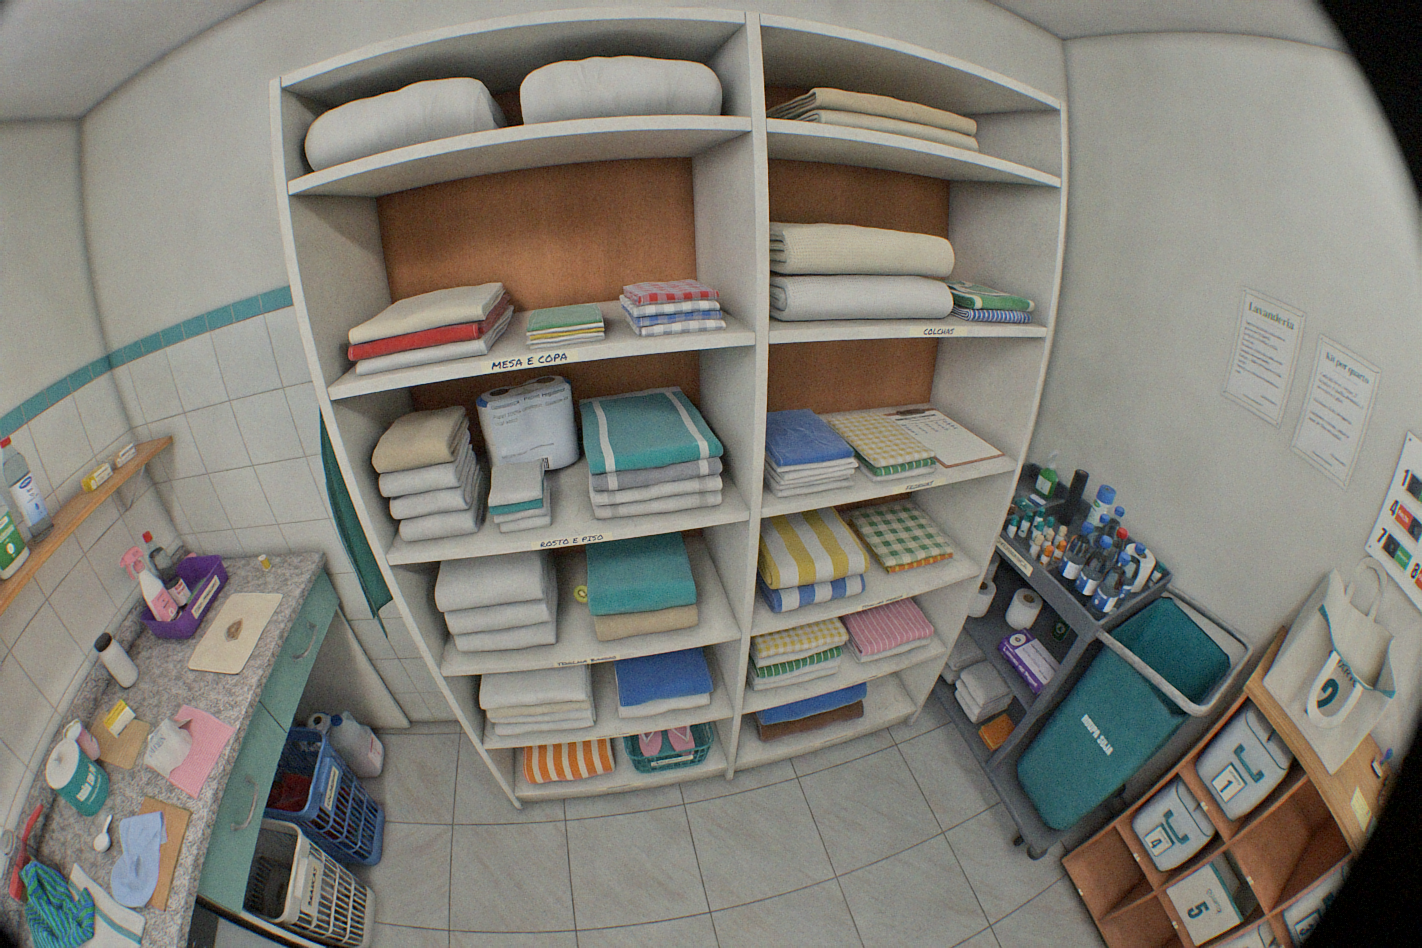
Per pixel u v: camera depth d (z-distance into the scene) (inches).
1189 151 23.70
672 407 41.52
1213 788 17.58
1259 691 15.62
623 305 34.07
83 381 28.68
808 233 29.33
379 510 33.56
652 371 46.54
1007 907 32.75
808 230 29.46
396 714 63.07
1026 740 48.77
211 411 39.56
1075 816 31.99
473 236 37.99
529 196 37.31
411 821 50.80
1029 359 36.77
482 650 40.95
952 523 51.49
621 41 23.95
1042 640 49.16
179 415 38.63
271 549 48.38
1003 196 34.78
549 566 47.63
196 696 28.68
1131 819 27.14
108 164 23.36
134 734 22.61
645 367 46.24
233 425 40.90
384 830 48.78
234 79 25.34
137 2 10.39
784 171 39.43
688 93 23.94
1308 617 12.52
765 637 49.78
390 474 32.24
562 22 19.89
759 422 33.29
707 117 23.76
